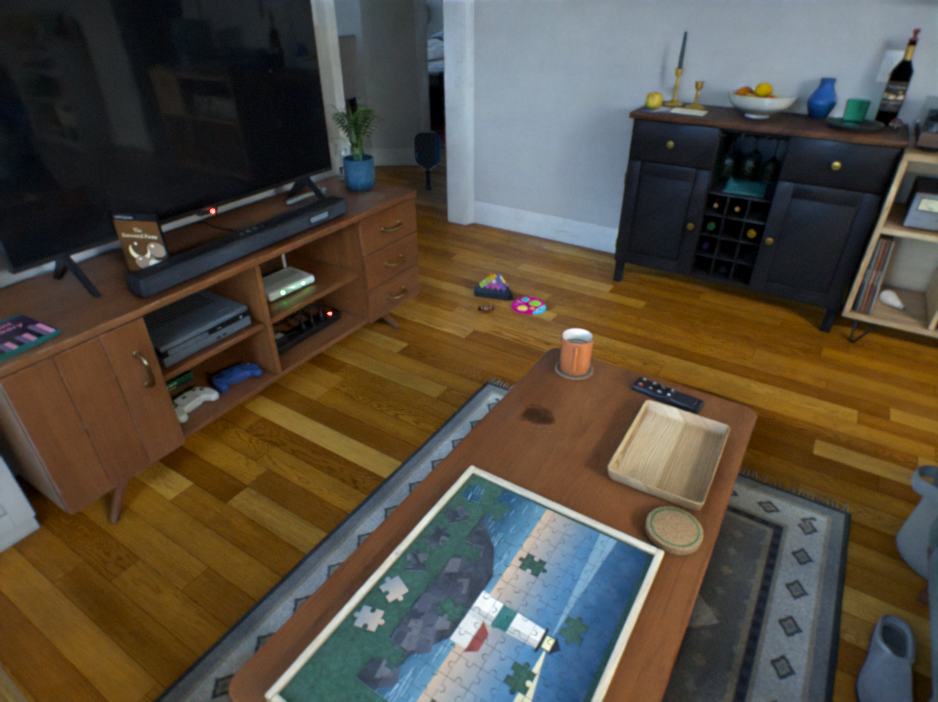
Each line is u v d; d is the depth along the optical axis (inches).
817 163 87.53
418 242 133.83
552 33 114.30
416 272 96.26
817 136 85.52
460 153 134.77
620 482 45.50
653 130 98.21
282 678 32.20
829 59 92.76
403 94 179.38
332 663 33.19
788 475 70.13
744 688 48.56
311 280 81.97
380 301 90.18
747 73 99.70
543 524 41.63
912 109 89.99
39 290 60.62
